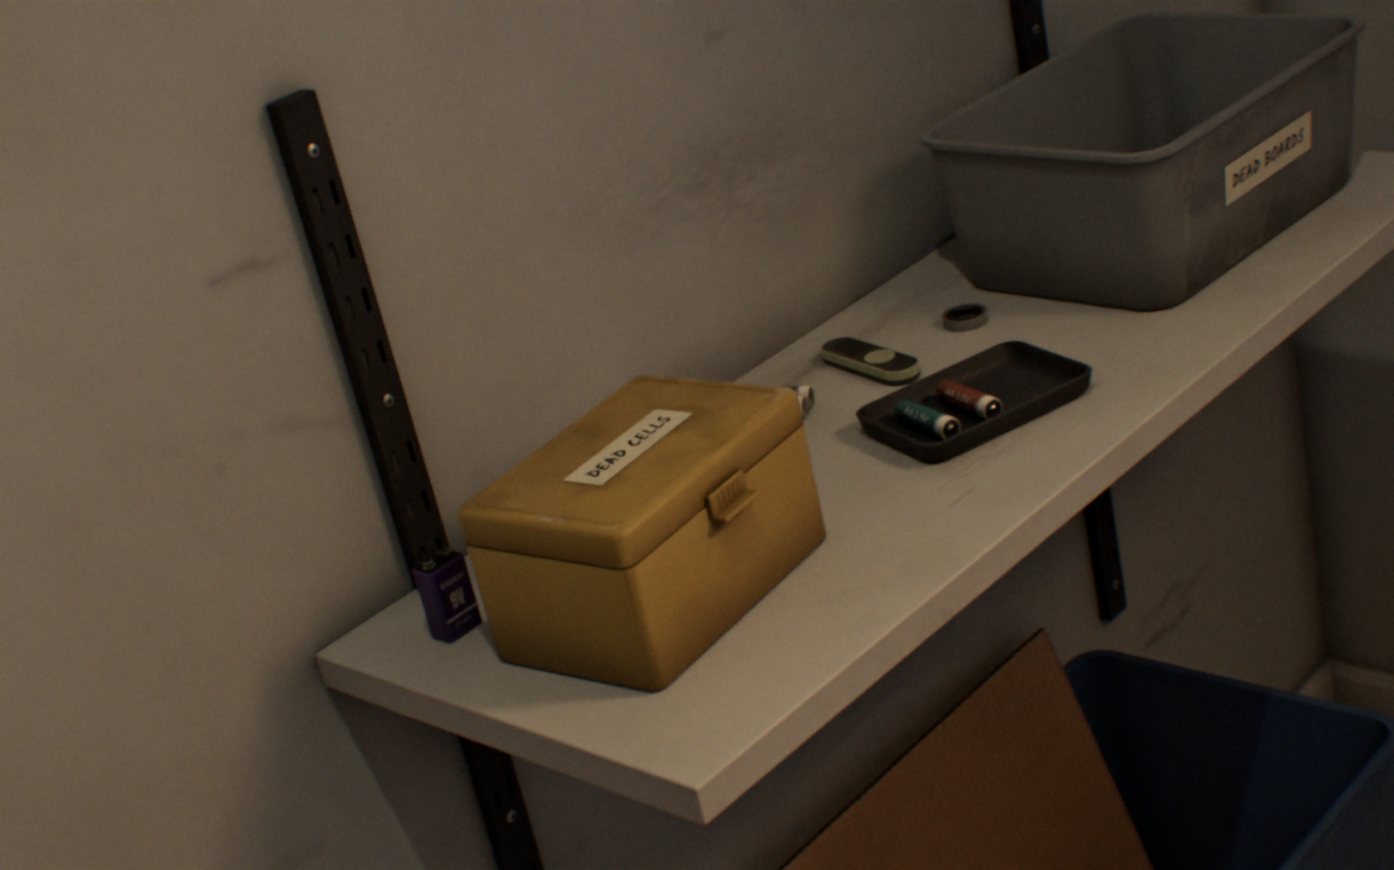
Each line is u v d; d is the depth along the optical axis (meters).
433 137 1.203
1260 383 1.951
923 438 1.270
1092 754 1.699
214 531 1.134
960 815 1.592
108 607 1.094
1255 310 1.341
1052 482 1.190
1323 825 1.466
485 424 1.264
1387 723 1.555
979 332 1.404
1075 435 1.237
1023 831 1.634
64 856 1.097
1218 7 1.801
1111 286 1.379
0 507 1.041
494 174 1.240
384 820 1.252
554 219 1.280
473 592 1.176
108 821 1.113
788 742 1.036
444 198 1.216
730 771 1.007
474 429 1.258
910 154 1.524
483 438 1.264
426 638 1.182
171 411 1.104
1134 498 1.819
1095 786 1.695
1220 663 1.974
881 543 1.168
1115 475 1.220
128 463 1.090
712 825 1.472
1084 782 1.687
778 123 1.415
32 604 1.062
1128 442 1.226
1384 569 2.033
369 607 1.219
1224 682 1.646
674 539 1.069
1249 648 2.012
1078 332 1.369
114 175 1.060
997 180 1.399
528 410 1.288
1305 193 1.453
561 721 1.071
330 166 1.140
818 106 1.442
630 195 1.324
